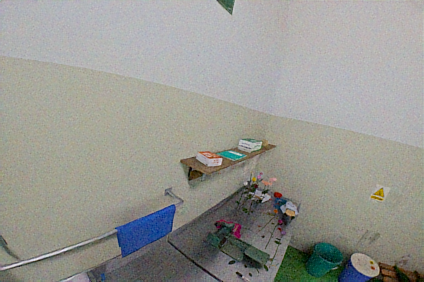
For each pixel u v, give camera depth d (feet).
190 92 2.576
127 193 2.133
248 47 3.625
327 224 5.184
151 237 2.088
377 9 3.385
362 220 4.345
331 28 4.683
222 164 2.945
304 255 5.426
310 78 5.519
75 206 1.538
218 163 2.834
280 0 4.586
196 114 2.858
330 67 4.993
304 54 5.530
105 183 1.822
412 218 3.132
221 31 2.680
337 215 4.974
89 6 1.071
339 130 5.016
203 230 3.768
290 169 6.222
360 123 4.531
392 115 3.794
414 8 2.444
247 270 2.599
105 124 1.655
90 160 1.609
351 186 4.730
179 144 2.736
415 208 3.121
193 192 3.543
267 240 3.582
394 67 3.535
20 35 0.751
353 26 4.147
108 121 1.674
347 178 4.838
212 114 3.245
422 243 2.646
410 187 3.344
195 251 3.014
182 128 2.682
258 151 4.589
